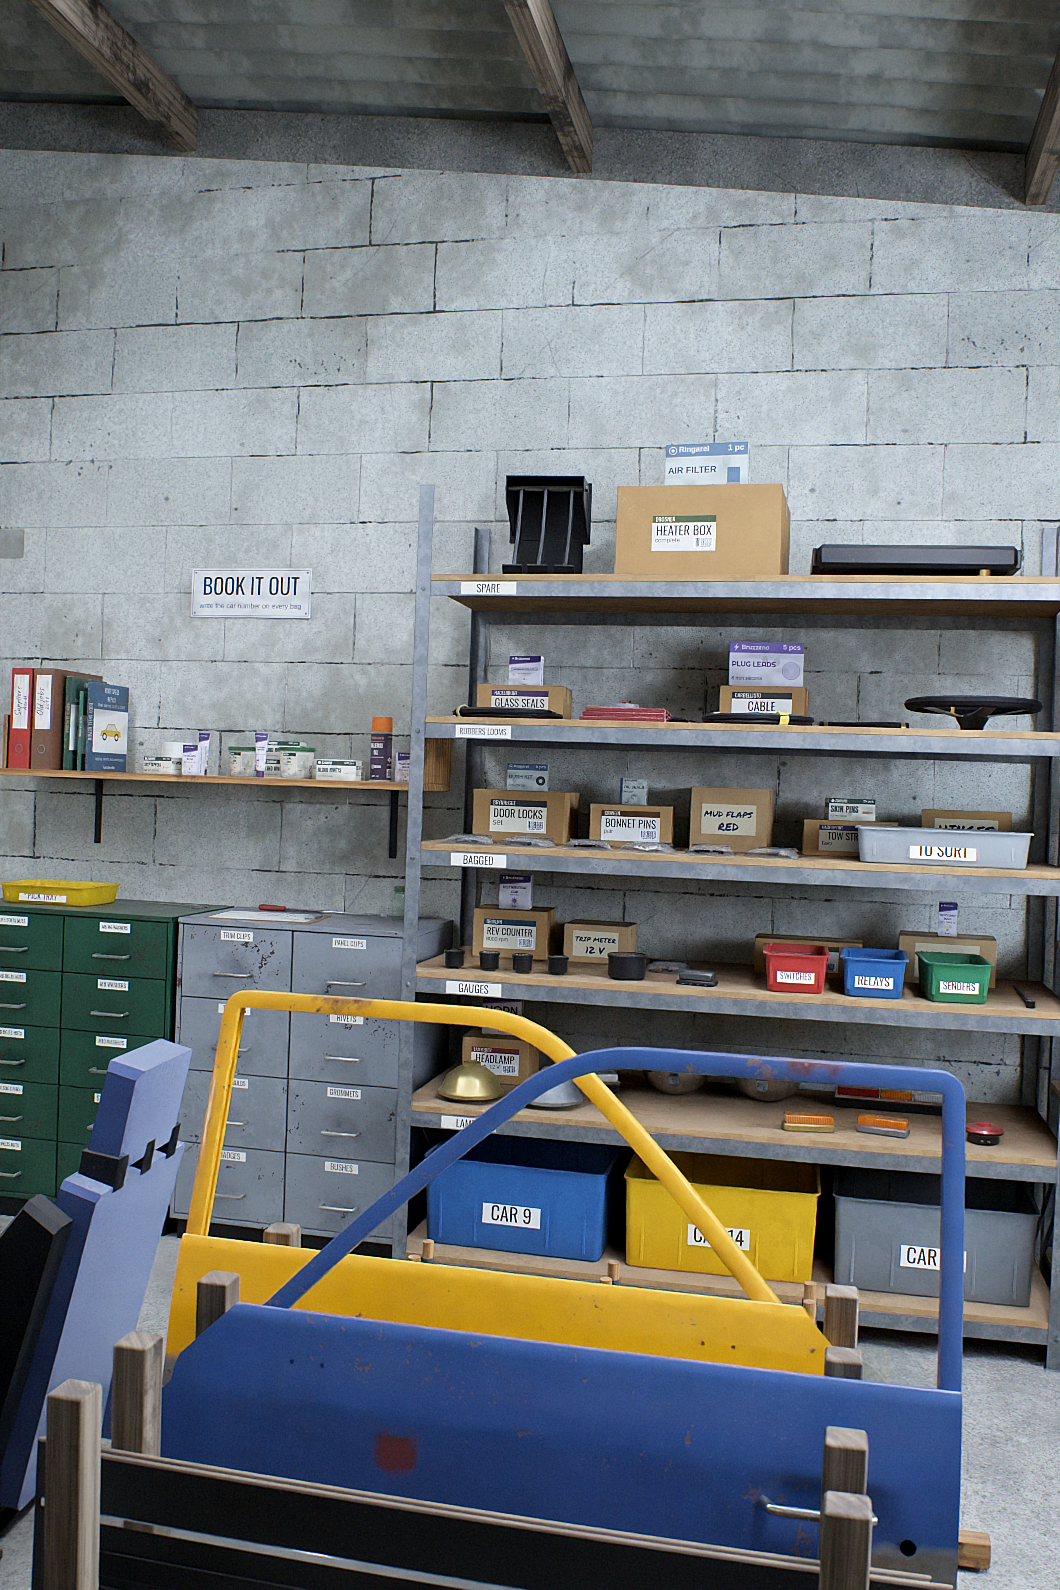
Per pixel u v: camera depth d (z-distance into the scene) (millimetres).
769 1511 1450
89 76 4314
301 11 3689
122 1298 2461
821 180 3922
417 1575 1387
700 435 3995
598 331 4066
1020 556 3333
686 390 4005
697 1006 3371
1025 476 3793
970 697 3273
